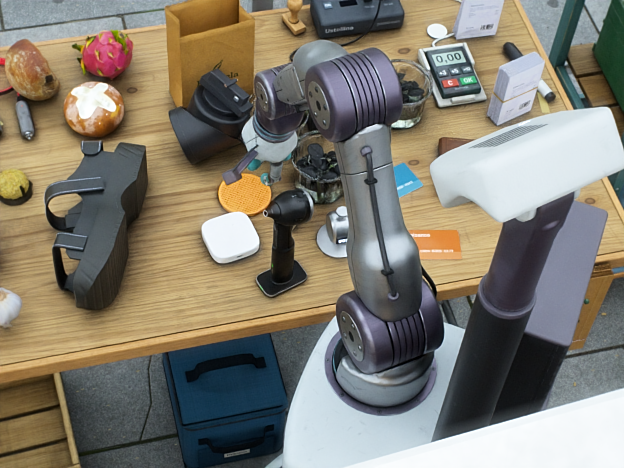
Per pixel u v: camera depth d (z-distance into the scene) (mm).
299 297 1765
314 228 1839
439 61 2022
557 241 1286
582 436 170
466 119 1983
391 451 1485
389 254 1371
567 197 958
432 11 2127
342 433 1495
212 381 2277
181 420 2232
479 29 2075
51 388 2467
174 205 1850
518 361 1266
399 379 1471
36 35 3062
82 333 1711
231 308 1748
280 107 1523
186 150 1837
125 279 1767
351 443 1488
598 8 3227
